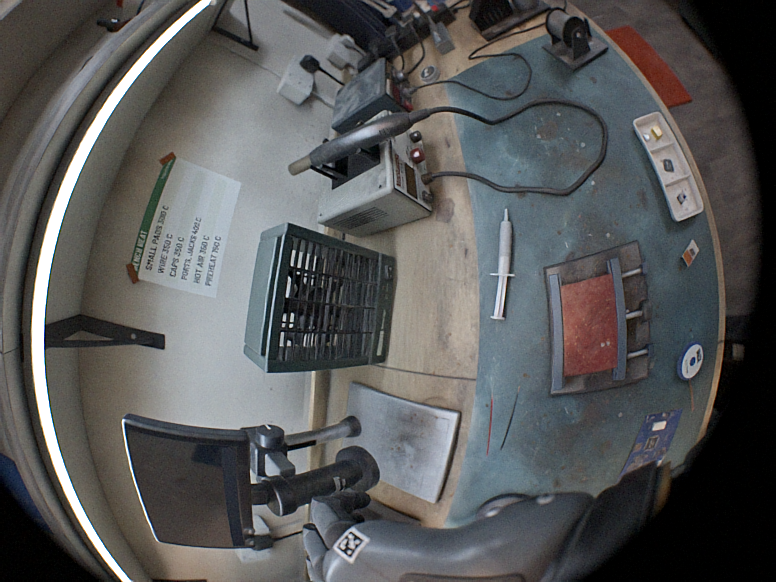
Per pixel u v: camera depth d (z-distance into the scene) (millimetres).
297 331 256
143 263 287
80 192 161
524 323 213
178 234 333
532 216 236
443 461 205
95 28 205
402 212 346
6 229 50
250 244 417
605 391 109
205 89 397
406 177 317
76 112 102
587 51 161
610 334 116
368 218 372
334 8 652
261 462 194
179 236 334
